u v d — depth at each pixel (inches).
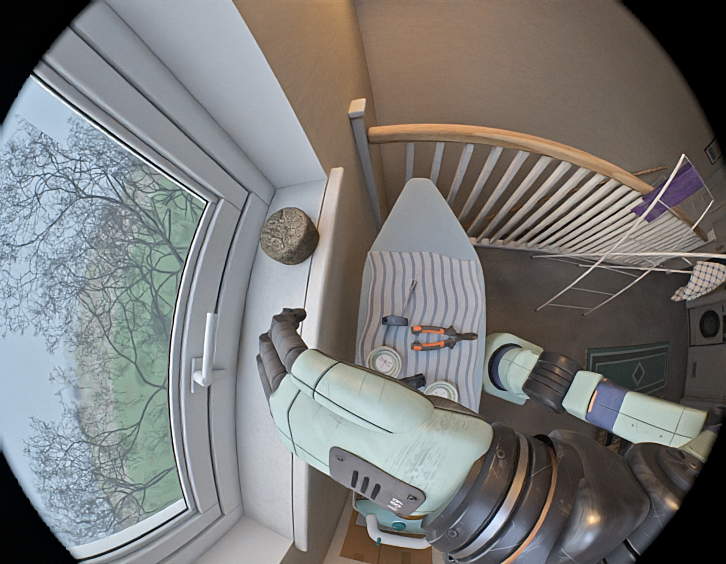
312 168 13.00
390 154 56.66
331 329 17.50
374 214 41.56
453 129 18.38
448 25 14.08
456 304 17.41
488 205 32.18
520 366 13.54
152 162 5.41
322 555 12.25
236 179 11.14
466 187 65.40
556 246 38.97
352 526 20.69
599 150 22.58
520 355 14.13
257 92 6.44
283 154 11.45
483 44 15.58
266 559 4.75
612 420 3.43
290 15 4.18
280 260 11.42
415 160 57.57
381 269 20.18
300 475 9.10
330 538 16.42
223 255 11.07
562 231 32.35
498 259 47.84
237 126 8.49
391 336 18.30
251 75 5.36
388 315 18.86
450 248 18.86
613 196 14.76
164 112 4.52
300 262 12.53
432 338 17.26
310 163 12.46
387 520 11.23
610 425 3.40
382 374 2.67
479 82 25.18
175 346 7.86
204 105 6.33
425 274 18.89
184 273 8.67
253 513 8.65
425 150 52.25
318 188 14.12
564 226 61.99
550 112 23.24
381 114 41.47
